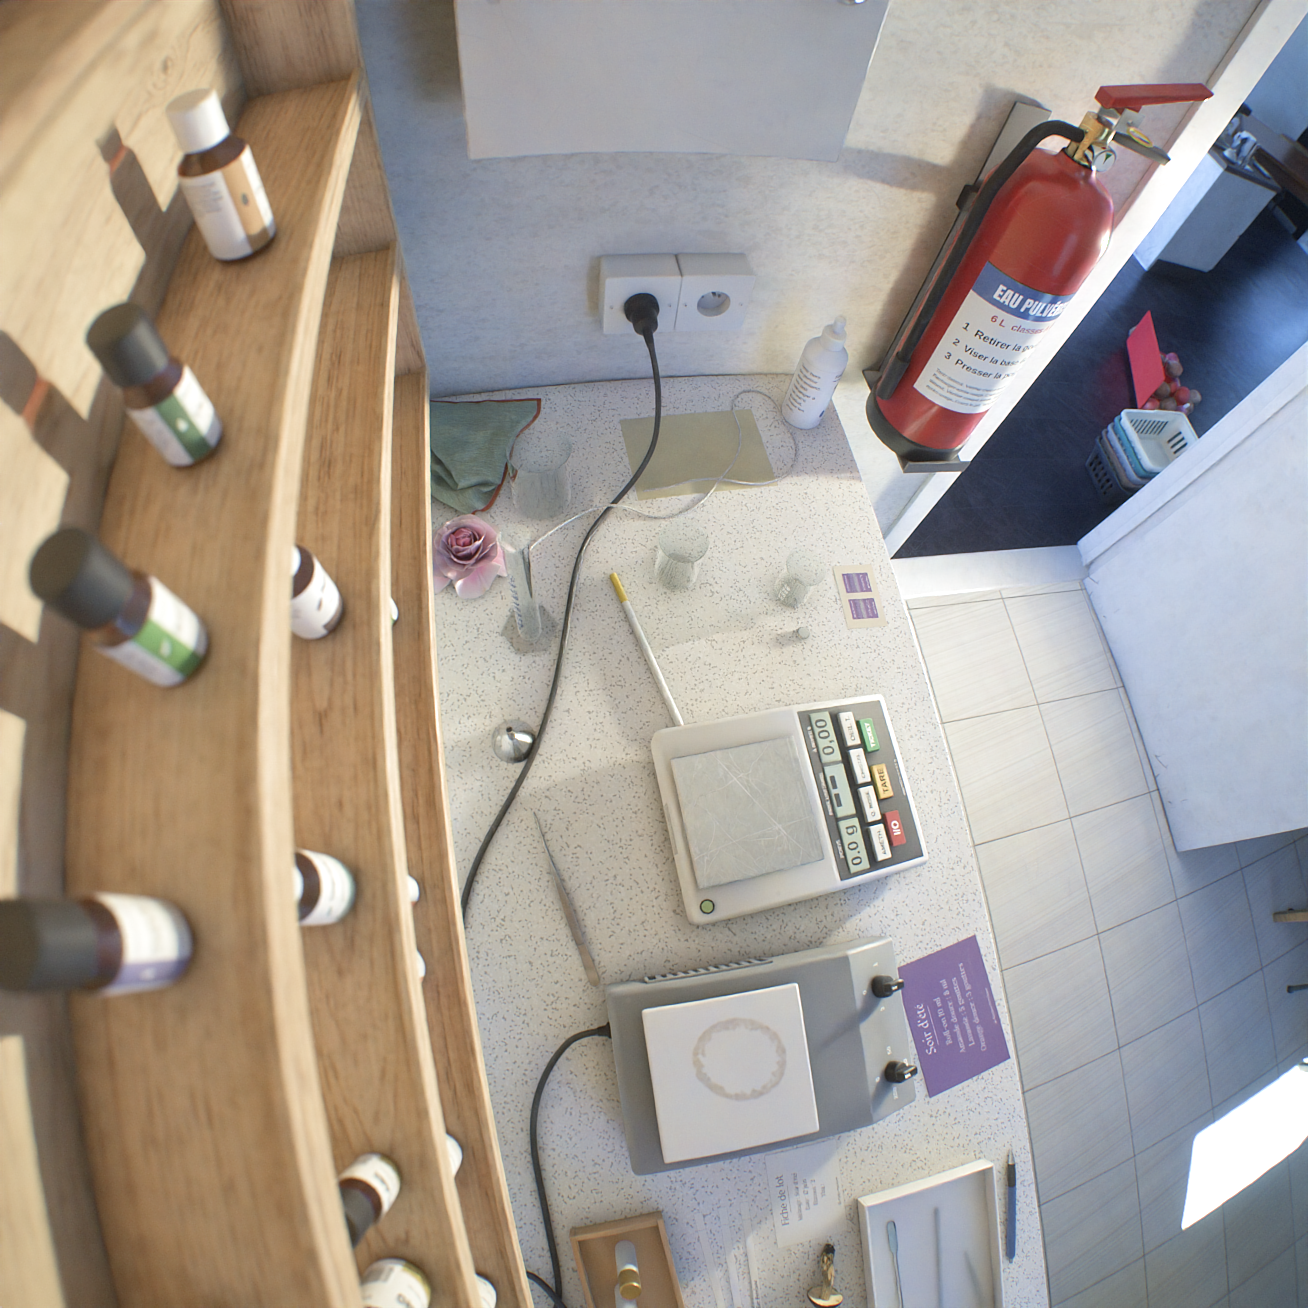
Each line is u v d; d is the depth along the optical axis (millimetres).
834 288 764
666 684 724
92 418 198
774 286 751
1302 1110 1391
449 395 834
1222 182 2176
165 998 155
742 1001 532
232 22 264
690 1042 516
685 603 759
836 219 662
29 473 163
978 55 471
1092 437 2191
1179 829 1640
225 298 246
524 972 607
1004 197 528
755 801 627
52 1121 126
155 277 237
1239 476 1306
